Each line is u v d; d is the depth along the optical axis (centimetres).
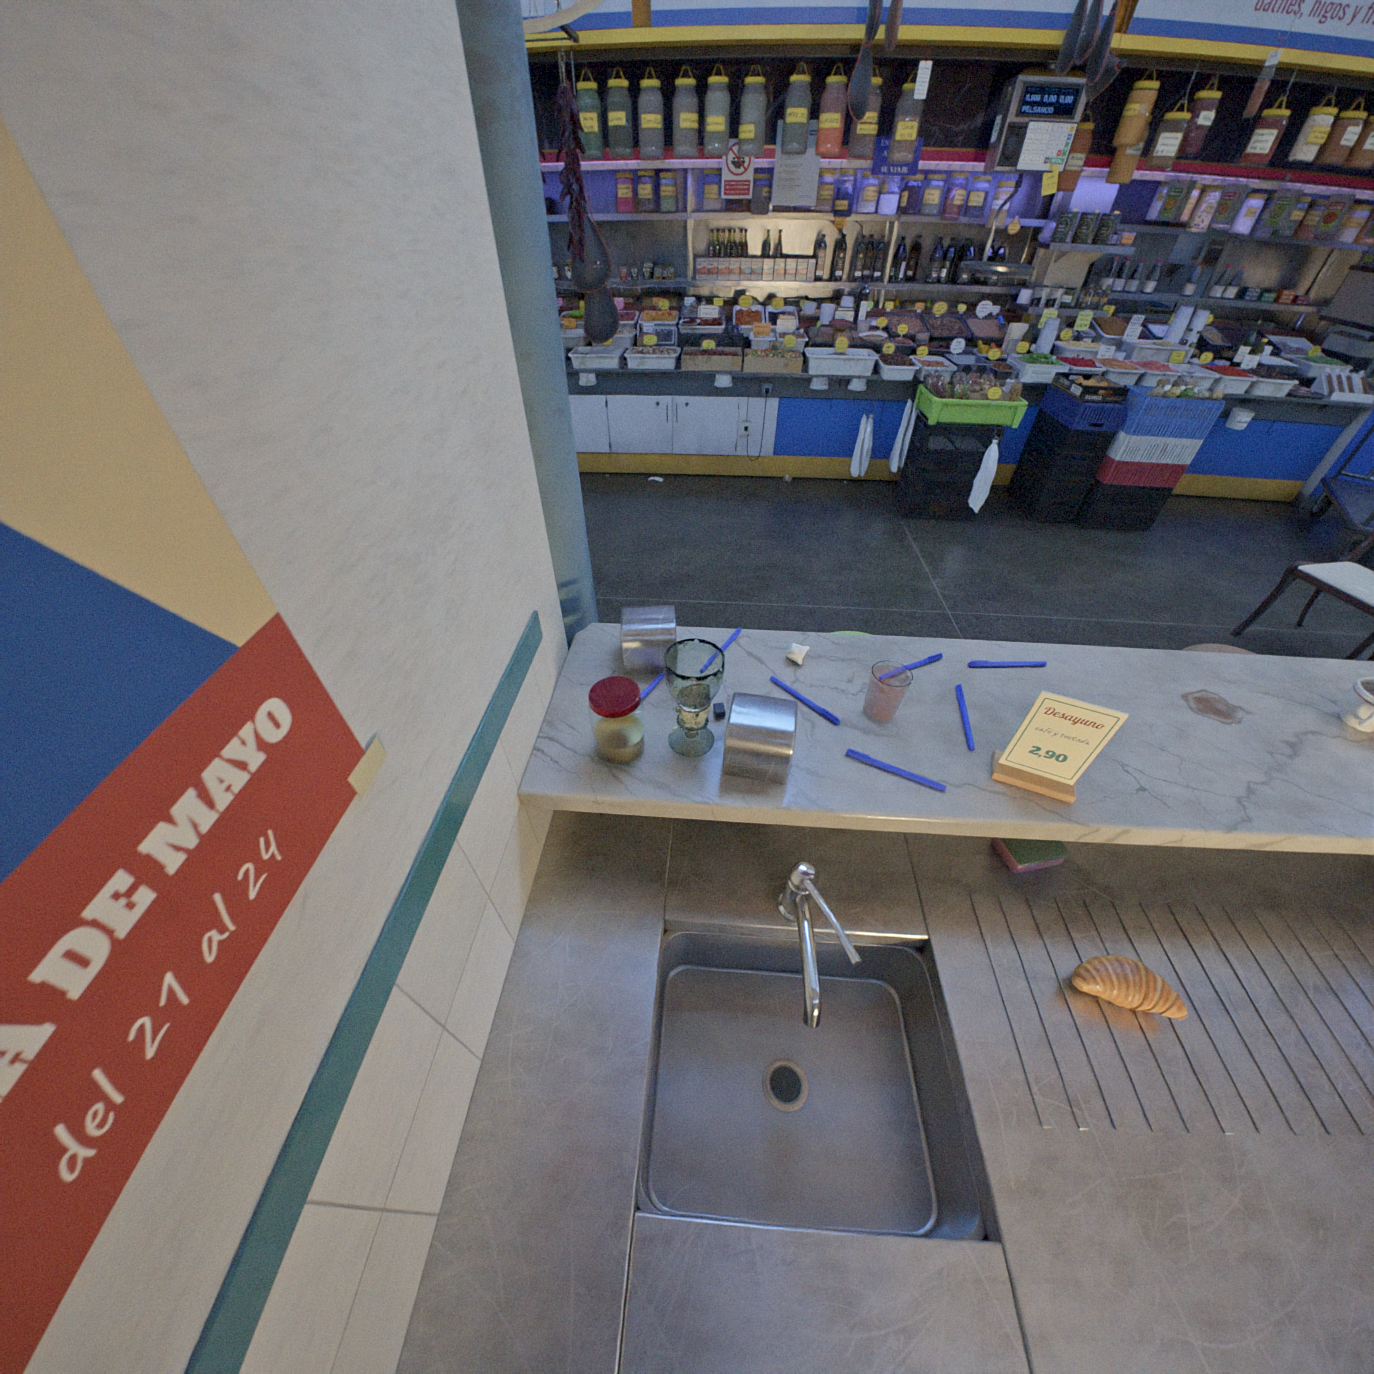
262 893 31.5
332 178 33.6
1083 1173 57.1
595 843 88.9
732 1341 48.4
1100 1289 50.2
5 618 18.6
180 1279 26.1
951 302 437.0
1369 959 72.4
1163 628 284.3
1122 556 343.0
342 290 35.6
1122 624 286.9
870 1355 47.5
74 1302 21.0
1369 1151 56.8
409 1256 49.2
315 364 33.8
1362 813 70.4
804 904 73.6
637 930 78.2
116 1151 22.9
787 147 288.8
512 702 71.1
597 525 375.4
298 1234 34.5
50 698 20.3
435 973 53.4
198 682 26.8
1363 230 340.9
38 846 20.0
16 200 17.6
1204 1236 52.6
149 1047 24.6
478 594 60.4
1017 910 79.8
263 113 27.9
